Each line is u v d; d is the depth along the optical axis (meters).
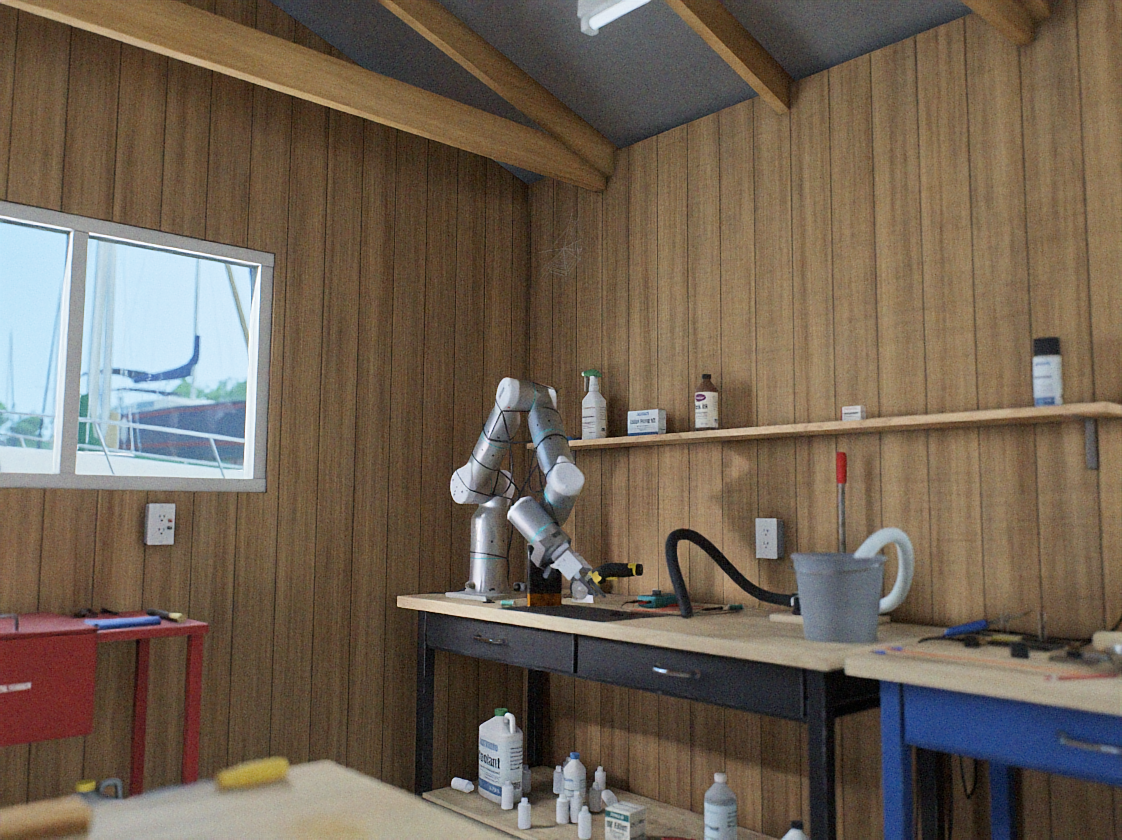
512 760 3.094
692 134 3.289
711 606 3.007
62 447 2.712
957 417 2.356
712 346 3.159
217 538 2.979
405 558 3.434
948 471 2.529
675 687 2.411
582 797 2.973
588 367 3.600
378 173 3.464
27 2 2.289
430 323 3.575
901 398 2.643
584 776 2.987
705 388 3.015
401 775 3.364
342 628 3.248
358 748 3.258
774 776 2.866
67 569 2.686
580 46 3.112
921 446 2.590
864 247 2.762
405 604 3.252
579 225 3.694
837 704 2.228
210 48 2.589
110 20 2.416
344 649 3.247
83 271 2.780
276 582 3.100
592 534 3.522
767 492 2.955
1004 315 2.447
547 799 3.139
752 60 2.873
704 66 3.061
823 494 2.807
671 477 3.253
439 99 3.098
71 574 2.692
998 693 1.762
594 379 3.430
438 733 3.479
